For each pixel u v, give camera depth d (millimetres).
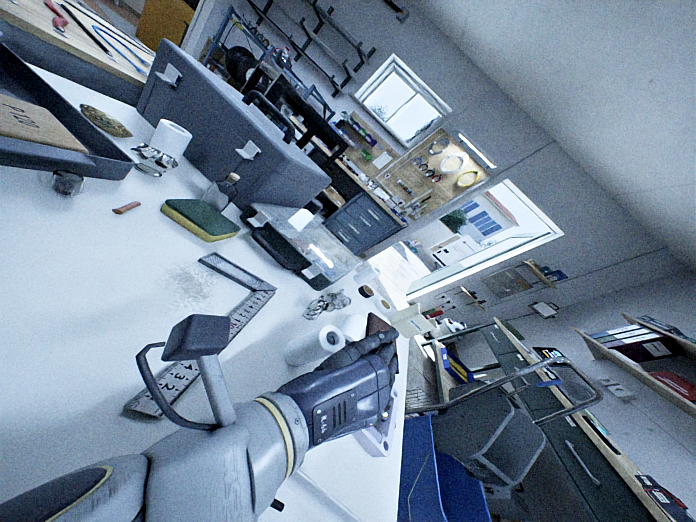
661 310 1633
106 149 260
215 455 92
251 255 343
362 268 2556
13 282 146
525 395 1093
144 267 213
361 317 370
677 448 995
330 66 2168
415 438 756
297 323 304
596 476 717
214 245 302
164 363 170
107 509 67
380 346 230
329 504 170
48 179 211
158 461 88
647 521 592
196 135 387
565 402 943
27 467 105
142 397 145
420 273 5422
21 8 305
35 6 337
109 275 188
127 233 227
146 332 177
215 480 88
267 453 103
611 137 1433
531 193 1993
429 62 1906
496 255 2452
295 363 243
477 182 2087
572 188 1886
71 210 205
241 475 94
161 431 144
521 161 1936
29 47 317
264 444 105
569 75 1328
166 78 353
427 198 2251
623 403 1250
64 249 179
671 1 840
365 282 563
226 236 317
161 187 312
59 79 328
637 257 1886
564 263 2099
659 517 574
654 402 1182
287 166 358
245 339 233
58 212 196
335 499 168
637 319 1406
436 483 603
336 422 144
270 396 137
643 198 1611
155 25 2849
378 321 467
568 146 1755
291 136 421
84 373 139
